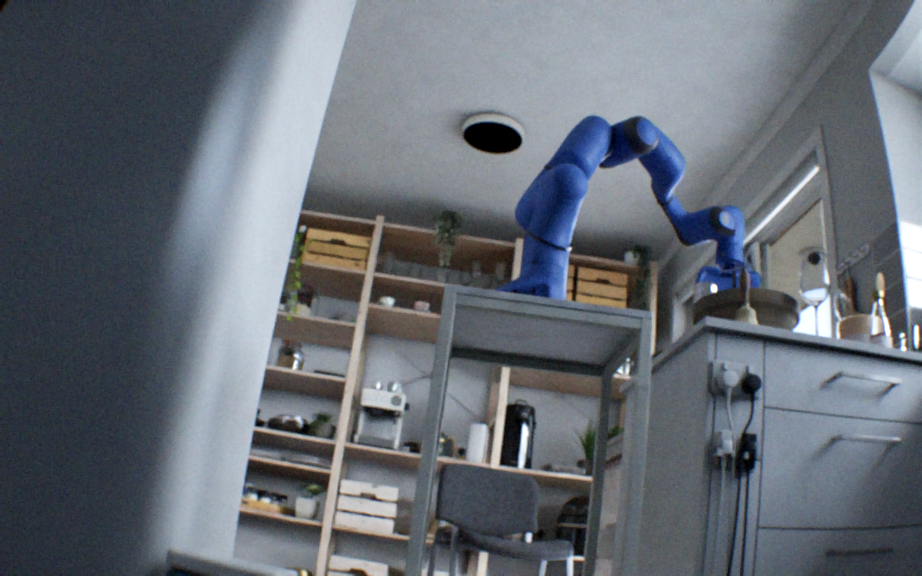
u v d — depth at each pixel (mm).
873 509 1464
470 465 3368
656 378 1875
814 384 1553
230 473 1660
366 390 4180
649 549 1681
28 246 120
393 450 4027
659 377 1852
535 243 1737
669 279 4766
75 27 129
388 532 3876
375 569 3805
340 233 4449
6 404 112
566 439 4670
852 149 2585
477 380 4740
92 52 133
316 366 4657
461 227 4452
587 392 4697
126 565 130
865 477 1489
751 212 3541
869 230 2415
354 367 4158
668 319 4666
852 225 2549
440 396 1444
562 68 3260
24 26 116
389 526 3888
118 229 138
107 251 135
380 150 4128
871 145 2432
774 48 2863
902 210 2233
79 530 121
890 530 1449
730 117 3387
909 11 2032
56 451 120
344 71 3473
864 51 2475
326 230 4634
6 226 116
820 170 2836
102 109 136
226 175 166
